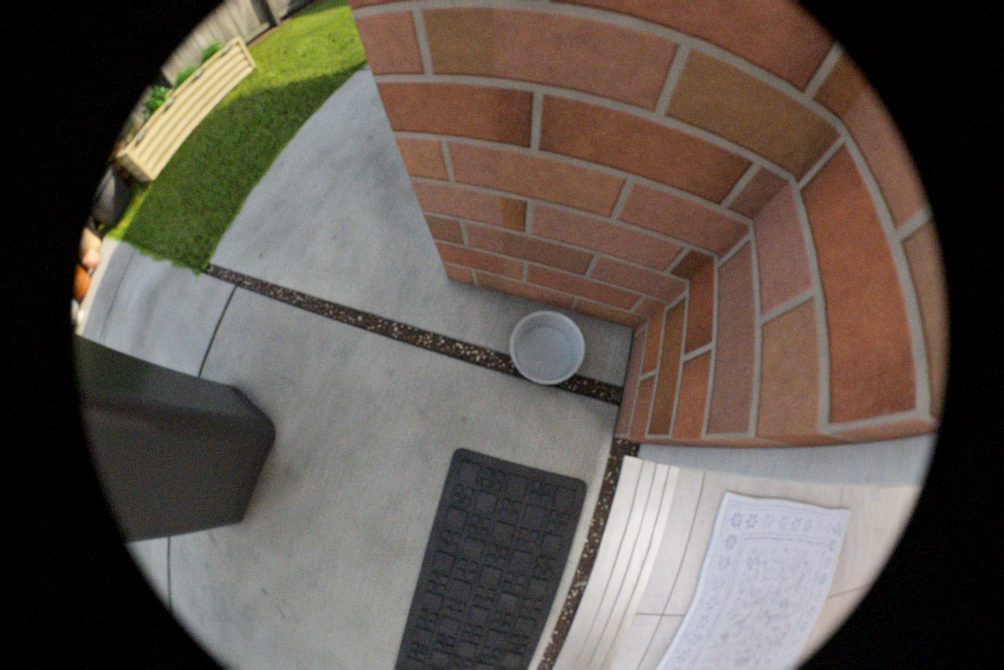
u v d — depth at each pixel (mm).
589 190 367
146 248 859
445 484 611
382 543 570
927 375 73
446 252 635
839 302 160
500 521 585
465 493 601
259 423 592
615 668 462
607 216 401
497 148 343
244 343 711
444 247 617
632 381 634
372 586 535
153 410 304
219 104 1280
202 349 705
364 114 1004
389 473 620
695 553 552
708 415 321
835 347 159
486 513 592
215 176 989
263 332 721
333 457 627
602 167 326
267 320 732
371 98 1043
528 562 554
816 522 533
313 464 620
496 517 590
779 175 234
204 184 980
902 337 96
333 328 723
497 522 582
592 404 666
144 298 772
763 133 204
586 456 632
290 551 548
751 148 225
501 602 525
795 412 187
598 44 193
